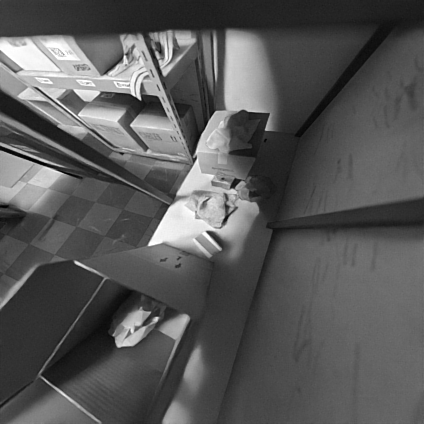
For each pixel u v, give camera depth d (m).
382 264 0.184
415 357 0.131
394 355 0.143
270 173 0.638
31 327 0.222
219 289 0.487
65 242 0.831
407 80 0.263
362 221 0.176
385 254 0.186
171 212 0.619
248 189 0.490
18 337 0.211
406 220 0.136
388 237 0.190
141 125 0.654
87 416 0.241
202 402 0.388
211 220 0.559
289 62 0.468
